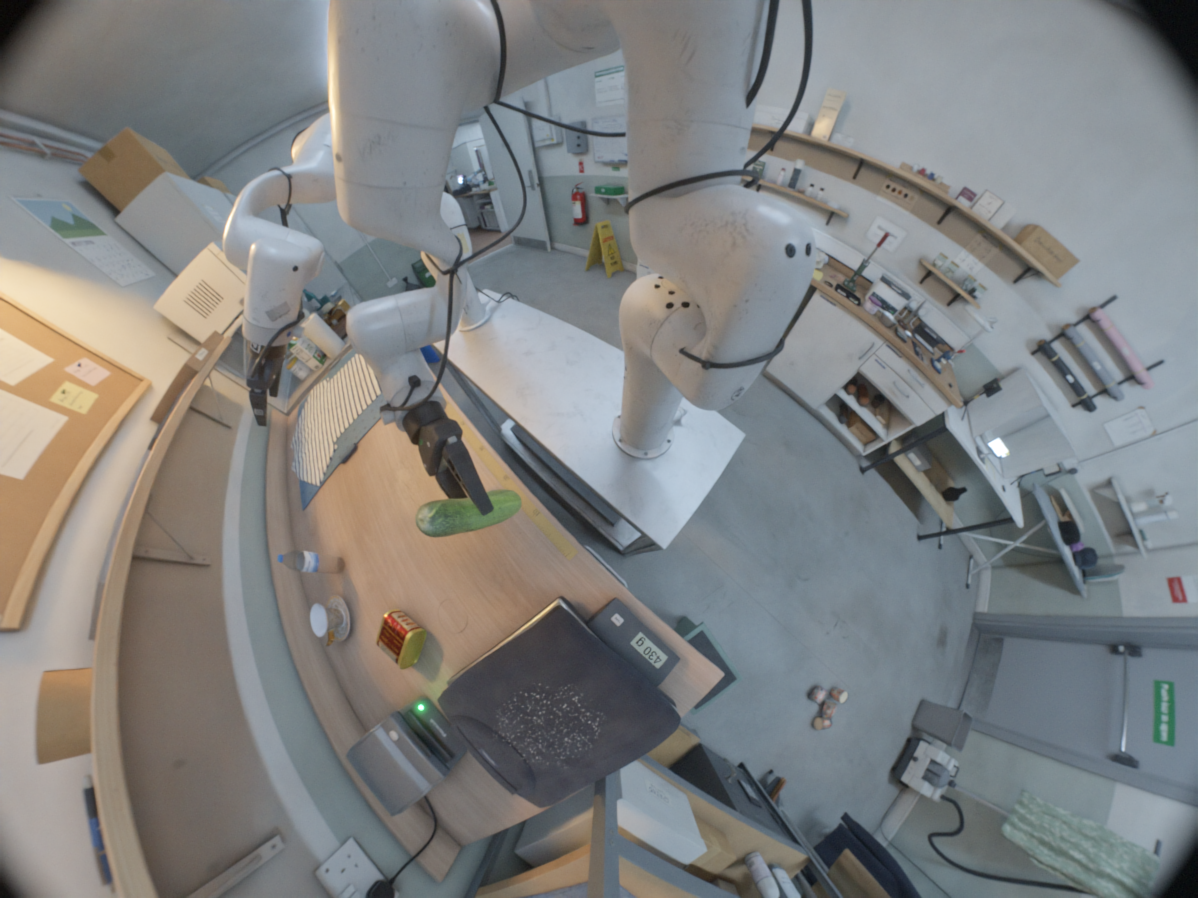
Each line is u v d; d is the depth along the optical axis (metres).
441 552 0.447
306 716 0.194
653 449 0.465
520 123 1.170
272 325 0.148
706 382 0.184
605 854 0.121
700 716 0.849
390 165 0.063
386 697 0.312
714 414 0.497
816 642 0.902
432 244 0.137
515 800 0.223
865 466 1.231
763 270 0.089
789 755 0.623
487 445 0.534
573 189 1.720
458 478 0.253
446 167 0.092
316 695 0.241
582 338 0.612
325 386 0.735
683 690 0.315
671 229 0.113
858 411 1.094
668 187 0.094
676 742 0.714
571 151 1.339
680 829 0.209
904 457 0.978
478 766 0.258
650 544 0.503
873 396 1.130
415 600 0.408
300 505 0.520
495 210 3.051
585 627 0.344
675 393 0.312
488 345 0.639
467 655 0.363
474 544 0.451
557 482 1.282
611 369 0.561
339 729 0.223
